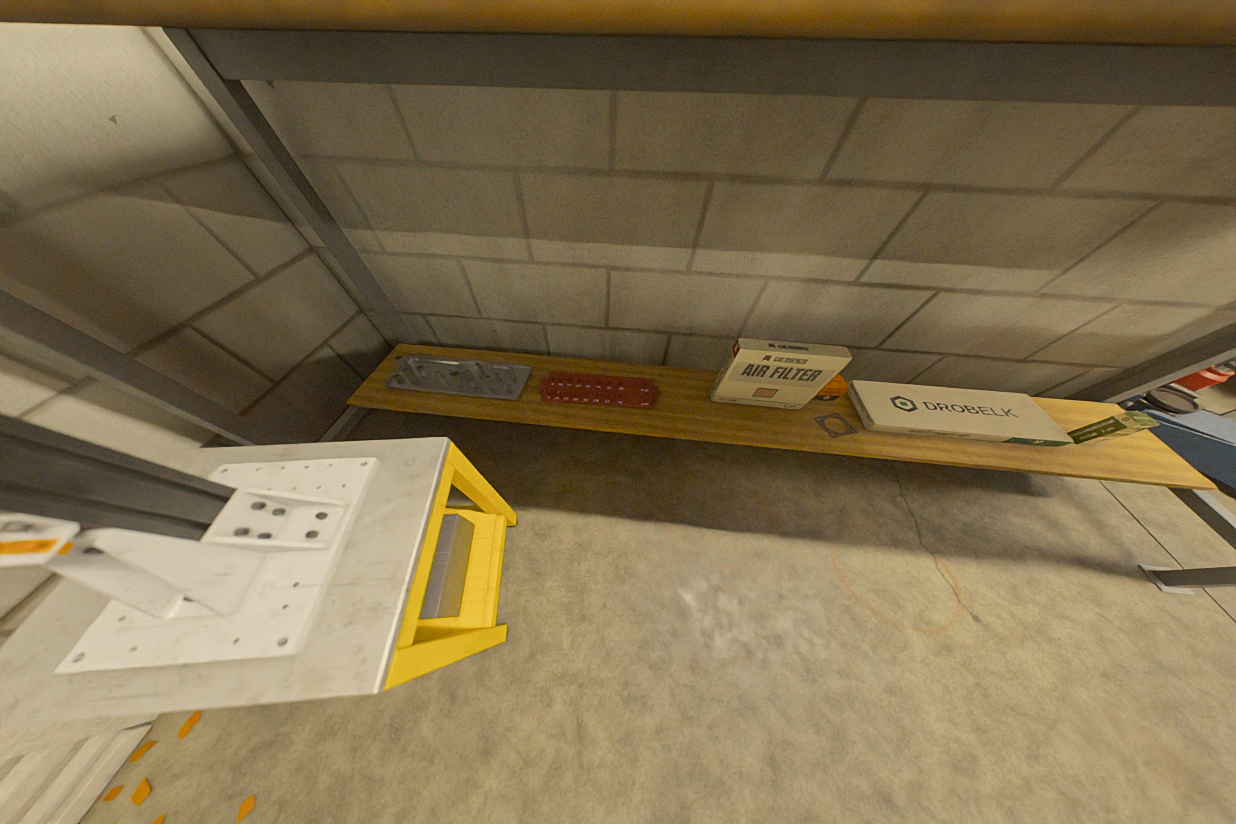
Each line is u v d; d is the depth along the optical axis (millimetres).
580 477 909
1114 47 381
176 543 254
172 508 253
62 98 452
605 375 907
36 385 462
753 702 604
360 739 567
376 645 286
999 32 131
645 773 544
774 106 502
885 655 653
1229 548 801
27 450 194
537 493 876
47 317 381
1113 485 912
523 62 449
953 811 521
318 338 867
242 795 523
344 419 827
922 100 478
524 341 1037
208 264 628
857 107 494
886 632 678
